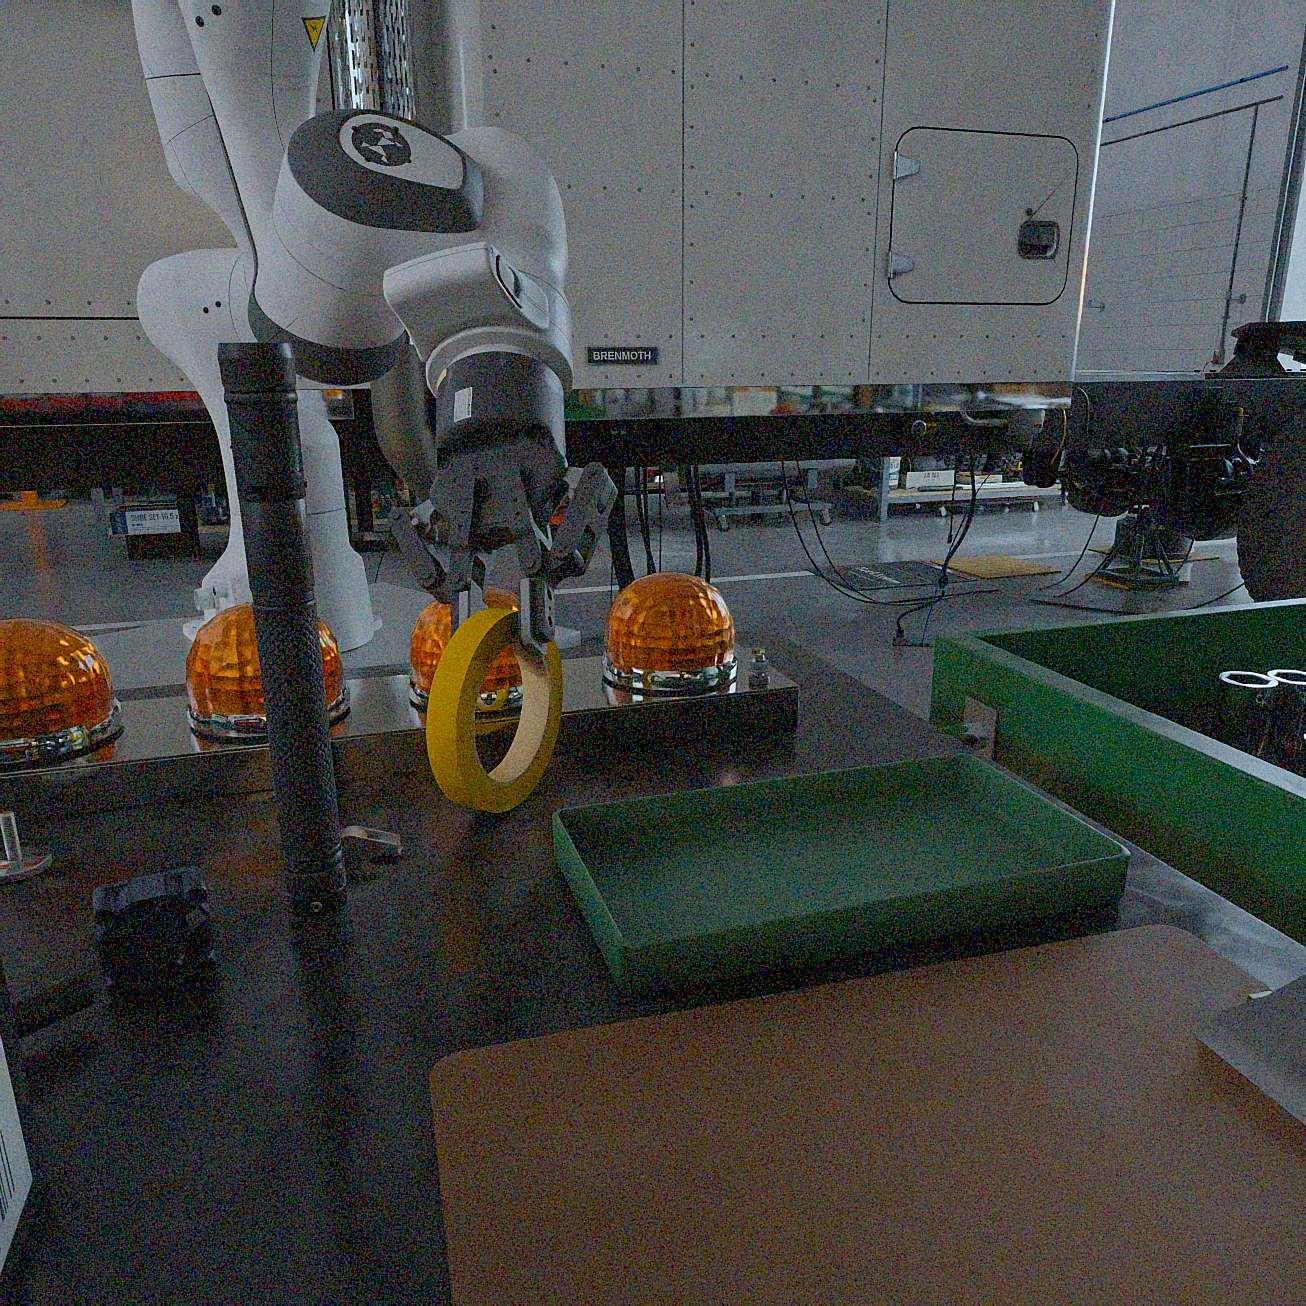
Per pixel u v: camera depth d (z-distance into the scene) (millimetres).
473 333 576
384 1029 379
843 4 2691
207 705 590
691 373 2834
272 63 675
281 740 432
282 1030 378
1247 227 8117
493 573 5870
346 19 2332
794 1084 345
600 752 641
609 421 3563
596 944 432
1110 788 731
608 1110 333
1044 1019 377
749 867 490
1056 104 2953
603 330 2728
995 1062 355
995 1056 358
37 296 2562
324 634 617
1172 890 473
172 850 516
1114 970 407
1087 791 754
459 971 414
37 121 2467
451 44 2468
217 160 872
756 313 2845
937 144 2871
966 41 2821
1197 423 4348
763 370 2897
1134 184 9171
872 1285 270
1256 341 5288
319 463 994
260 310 649
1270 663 1042
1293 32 7595
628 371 2778
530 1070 352
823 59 2714
